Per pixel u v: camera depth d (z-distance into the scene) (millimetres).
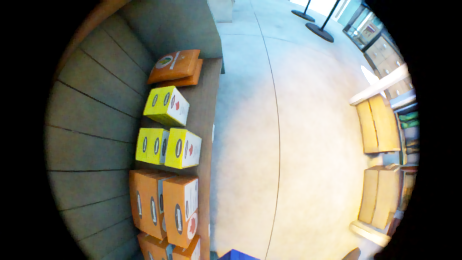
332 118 454
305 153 425
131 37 186
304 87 496
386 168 200
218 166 429
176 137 212
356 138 421
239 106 479
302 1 1003
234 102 484
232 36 612
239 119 466
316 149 425
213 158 436
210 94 364
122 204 223
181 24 223
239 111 474
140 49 256
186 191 215
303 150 428
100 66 125
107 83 171
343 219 319
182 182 219
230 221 377
